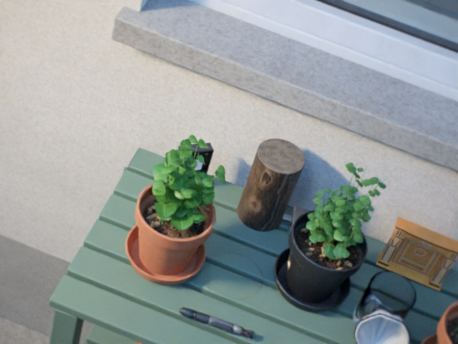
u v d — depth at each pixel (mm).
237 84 1478
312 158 1581
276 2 1498
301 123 1538
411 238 1534
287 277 1500
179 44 1461
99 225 1515
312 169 1597
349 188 1400
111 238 1501
